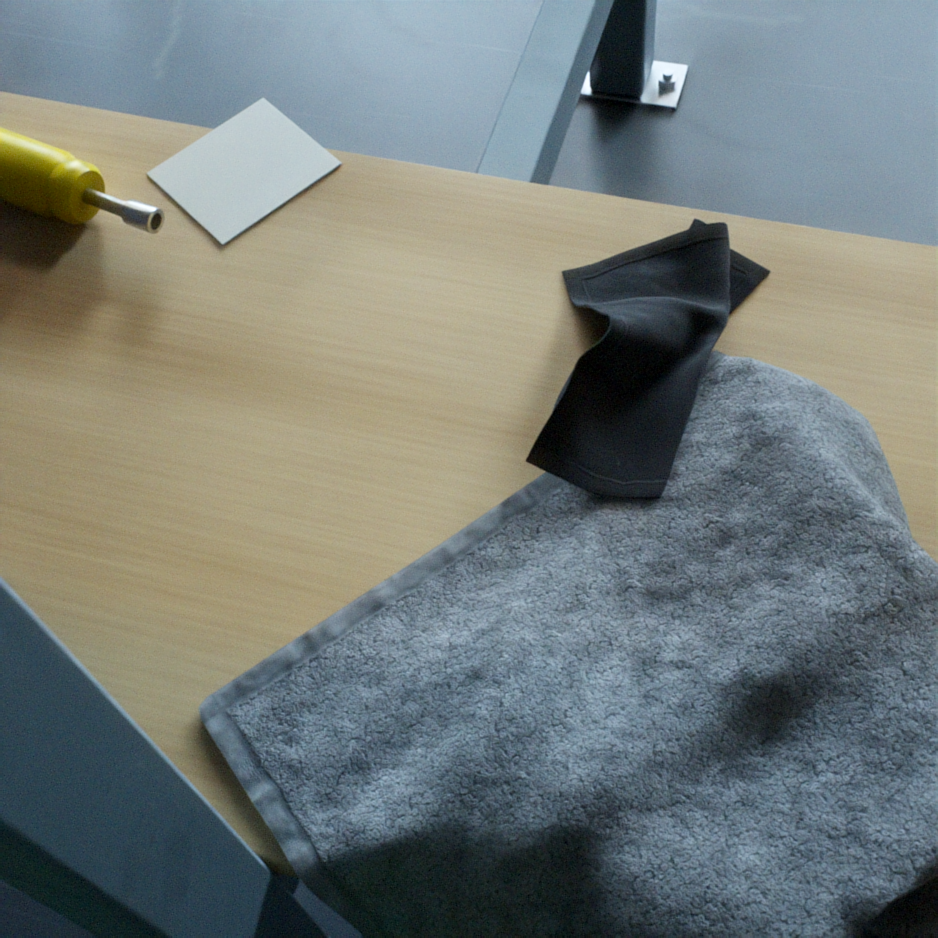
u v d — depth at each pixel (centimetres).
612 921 40.8
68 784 28.8
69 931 64.0
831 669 43.5
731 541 47.6
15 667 25.6
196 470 53.9
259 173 62.6
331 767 46.0
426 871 43.0
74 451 54.9
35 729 26.9
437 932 43.0
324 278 59.0
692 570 47.5
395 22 97.9
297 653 48.6
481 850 42.5
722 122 89.6
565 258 58.5
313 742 46.5
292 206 61.5
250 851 42.4
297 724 47.1
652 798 42.4
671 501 49.3
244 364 56.7
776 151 87.8
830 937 38.9
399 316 57.4
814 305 55.9
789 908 39.7
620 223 59.3
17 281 60.3
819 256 57.3
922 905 40.4
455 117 92.0
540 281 57.9
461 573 49.9
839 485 46.9
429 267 58.8
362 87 94.4
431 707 46.2
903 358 54.1
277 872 46.5
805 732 43.0
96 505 53.4
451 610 48.9
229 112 94.1
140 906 34.2
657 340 52.5
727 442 49.9
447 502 52.1
